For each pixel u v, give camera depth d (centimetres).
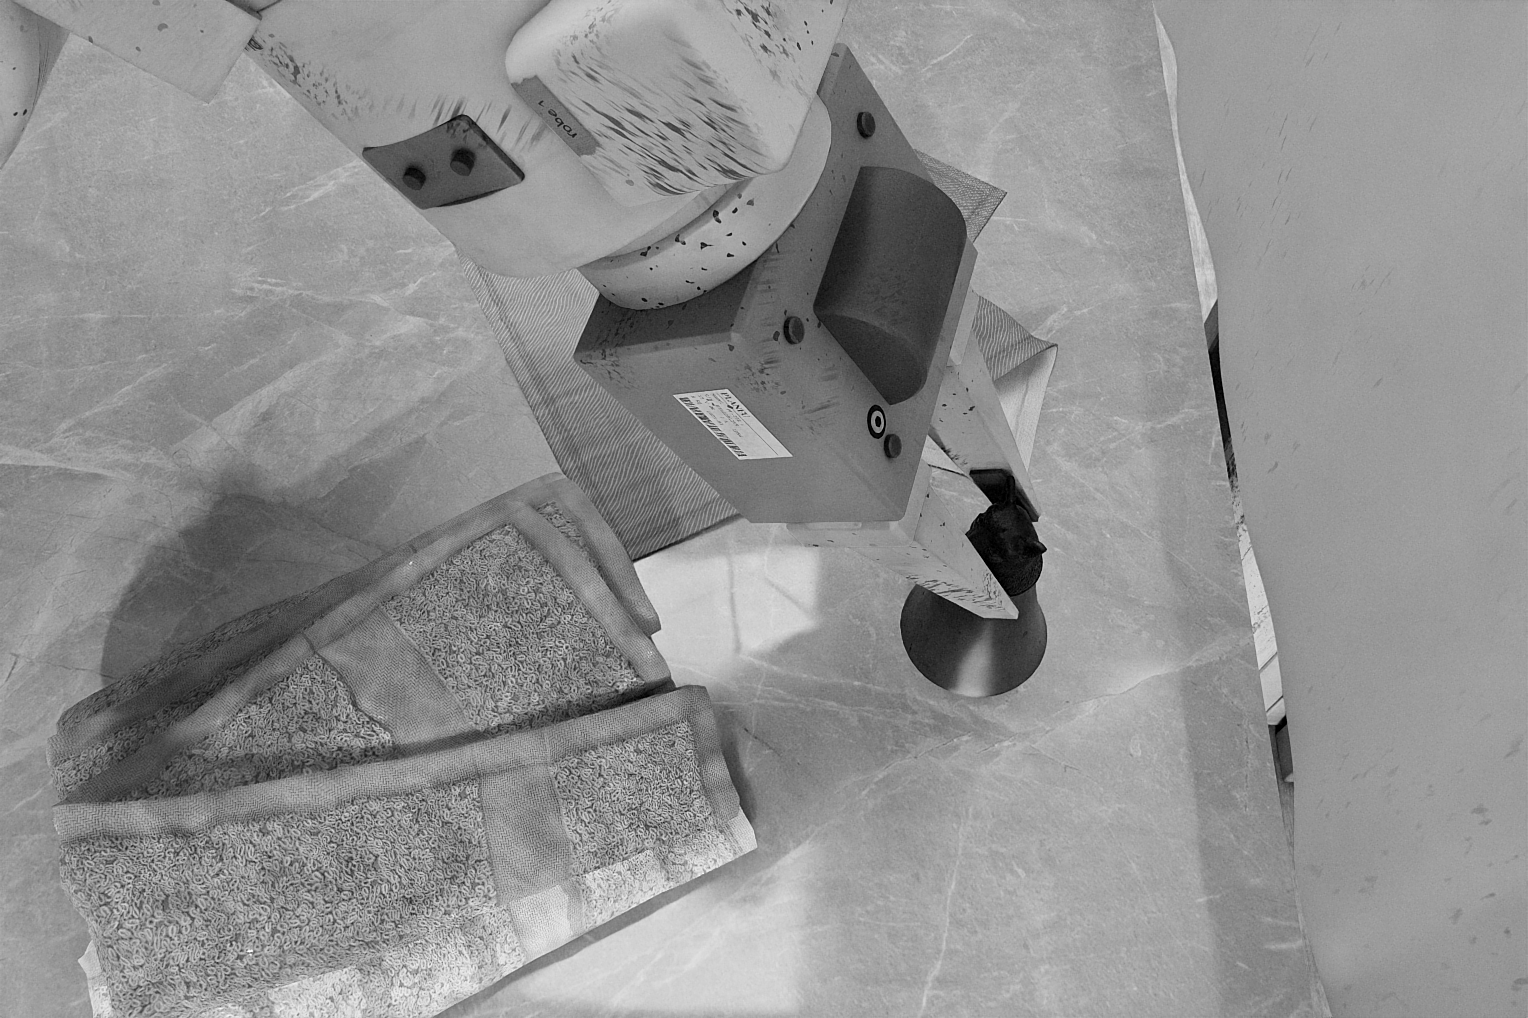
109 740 38.2
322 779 36.2
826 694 44.0
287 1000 36.1
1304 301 43.2
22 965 39.0
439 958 37.5
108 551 46.7
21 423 49.6
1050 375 51.3
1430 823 32.6
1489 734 30.1
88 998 38.6
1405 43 36.6
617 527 47.2
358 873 35.8
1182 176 157.3
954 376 35.1
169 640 44.8
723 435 28.9
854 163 28.7
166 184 56.4
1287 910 40.3
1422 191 35.3
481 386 50.7
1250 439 47.7
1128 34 62.3
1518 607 29.7
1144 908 40.3
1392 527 36.8
